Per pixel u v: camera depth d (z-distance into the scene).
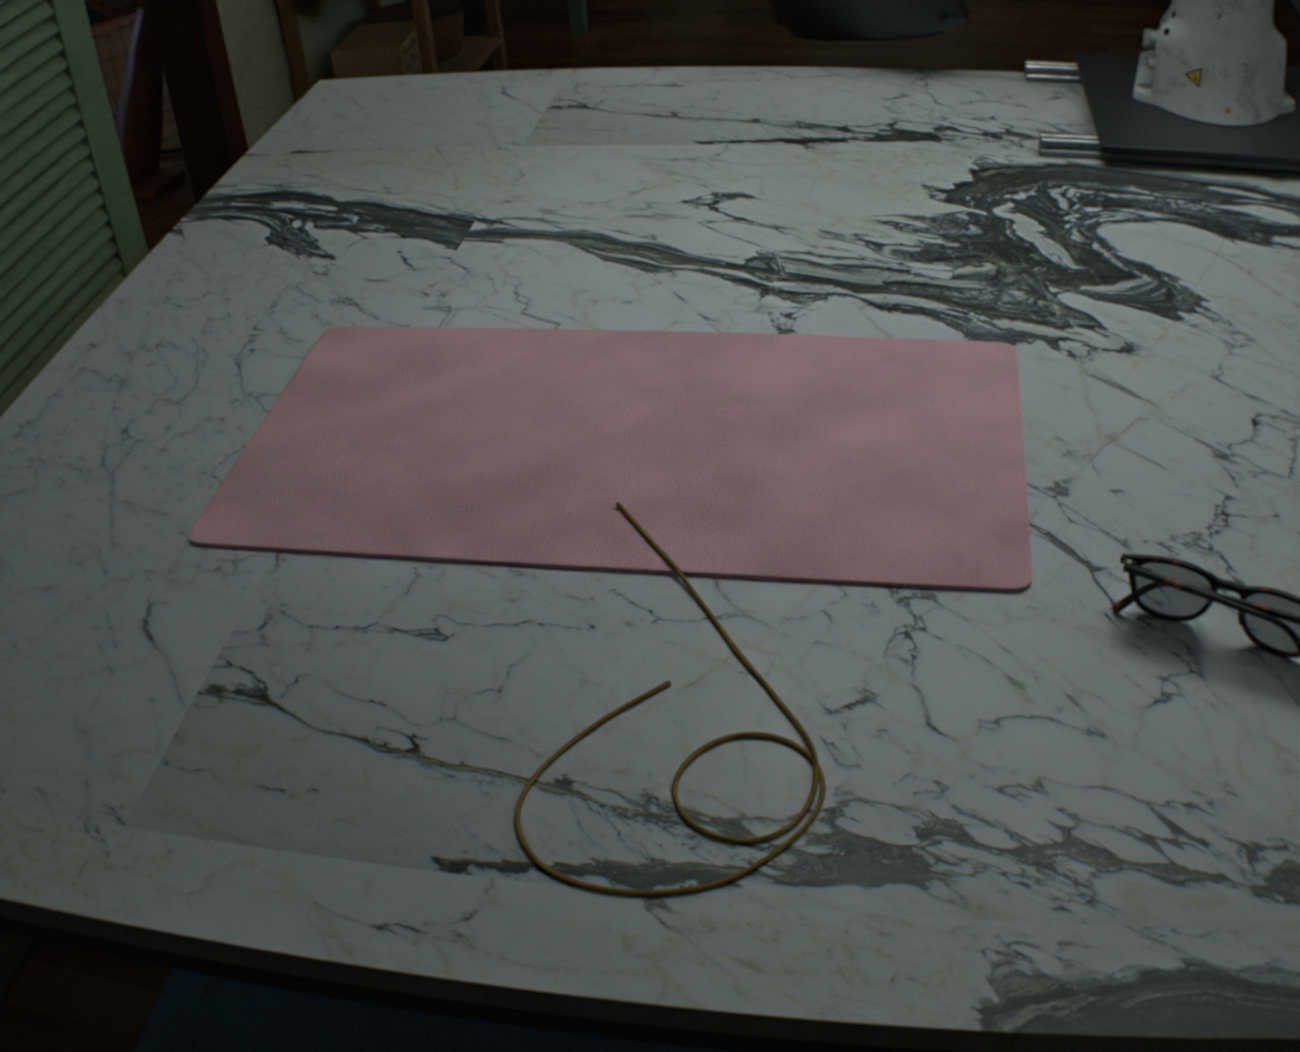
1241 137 1.342
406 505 0.992
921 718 0.789
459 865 0.735
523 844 0.739
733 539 0.929
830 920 0.685
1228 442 0.970
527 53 4.433
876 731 0.785
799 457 0.995
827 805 0.745
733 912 0.695
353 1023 1.395
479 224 1.357
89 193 1.818
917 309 1.154
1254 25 1.313
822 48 4.245
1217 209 1.269
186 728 0.834
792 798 0.752
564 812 0.759
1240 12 1.303
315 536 0.972
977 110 1.496
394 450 1.049
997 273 1.193
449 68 3.913
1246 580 0.851
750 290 1.202
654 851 0.732
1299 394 1.011
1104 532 0.904
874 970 0.657
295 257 1.342
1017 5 4.512
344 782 0.790
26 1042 1.640
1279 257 1.186
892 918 0.681
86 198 1.828
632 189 1.390
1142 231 1.240
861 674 0.822
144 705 0.853
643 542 0.935
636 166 1.436
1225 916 0.653
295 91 3.713
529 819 0.757
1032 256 1.214
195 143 3.413
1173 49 1.372
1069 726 0.771
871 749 0.774
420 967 0.683
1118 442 0.982
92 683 0.874
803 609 0.873
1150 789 0.727
